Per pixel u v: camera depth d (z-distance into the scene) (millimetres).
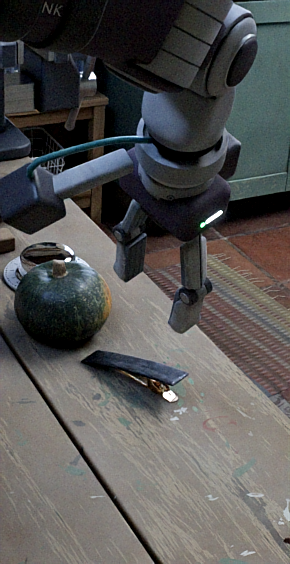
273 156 2817
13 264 794
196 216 470
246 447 603
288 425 625
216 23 360
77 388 650
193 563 511
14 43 957
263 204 2976
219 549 522
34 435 603
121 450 594
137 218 532
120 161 452
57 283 680
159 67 354
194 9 349
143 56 348
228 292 2520
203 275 524
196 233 483
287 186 2888
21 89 1037
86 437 604
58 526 531
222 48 391
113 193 2975
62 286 677
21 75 1062
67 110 2629
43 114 2600
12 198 434
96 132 2697
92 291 682
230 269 2638
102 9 324
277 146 2807
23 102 1046
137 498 556
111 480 569
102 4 322
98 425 615
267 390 2139
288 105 2756
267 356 2259
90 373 667
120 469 578
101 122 2690
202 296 531
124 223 541
